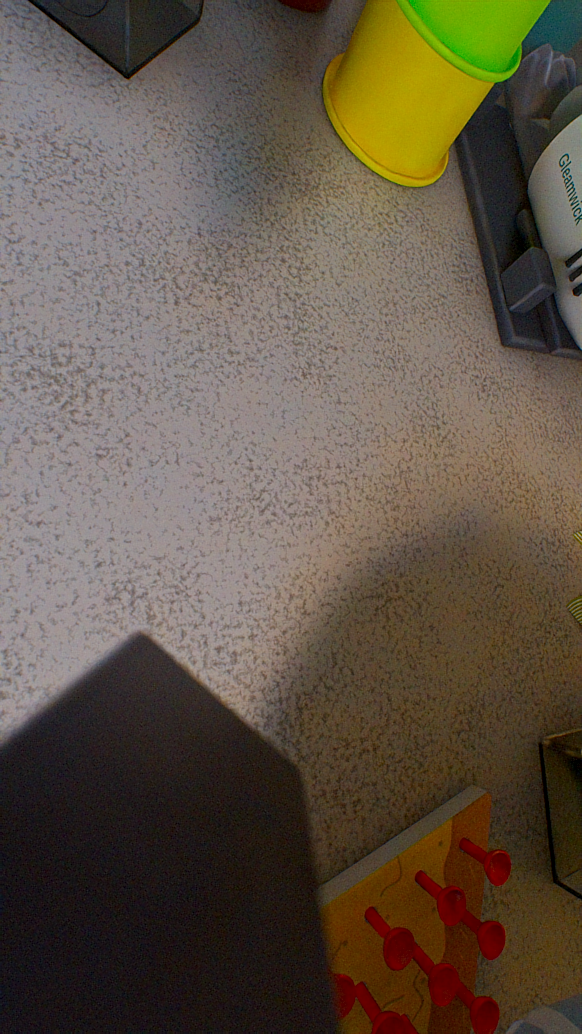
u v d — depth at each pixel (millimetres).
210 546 194
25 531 166
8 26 199
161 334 202
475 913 199
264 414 216
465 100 244
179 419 198
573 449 310
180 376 202
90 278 193
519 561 268
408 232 283
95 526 176
